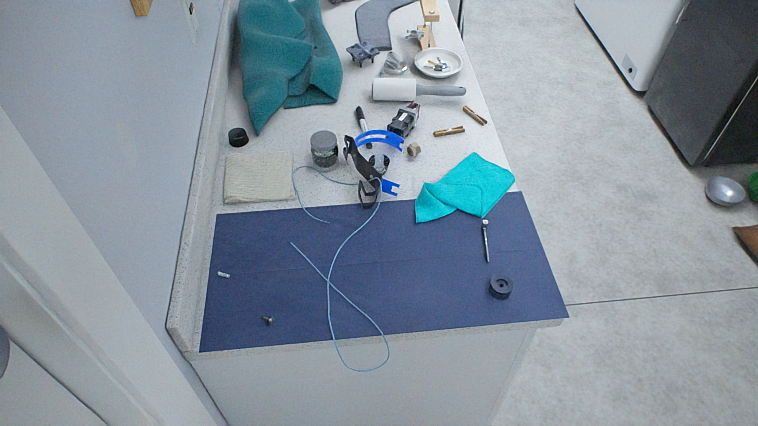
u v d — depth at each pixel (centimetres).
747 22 197.0
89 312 53.4
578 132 256.1
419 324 87.4
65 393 59.5
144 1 75.4
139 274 70.6
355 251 97.1
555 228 216.9
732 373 176.6
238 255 96.3
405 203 104.9
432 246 98.0
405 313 88.7
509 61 295.1
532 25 320.3
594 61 295.7
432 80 131.9
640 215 221.8
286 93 122.8
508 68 290.7
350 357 93.0
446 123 121.1
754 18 193.7
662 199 227.8
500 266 95.1
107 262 61.4
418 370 100.4
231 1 143.1
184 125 96.8
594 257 207.4
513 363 103.0
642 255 208.2
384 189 105.5
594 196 228.7
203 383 94.6
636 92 277.3
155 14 85.3
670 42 242.5
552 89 278.5
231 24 140.5
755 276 202.1
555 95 275.2
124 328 61.4
